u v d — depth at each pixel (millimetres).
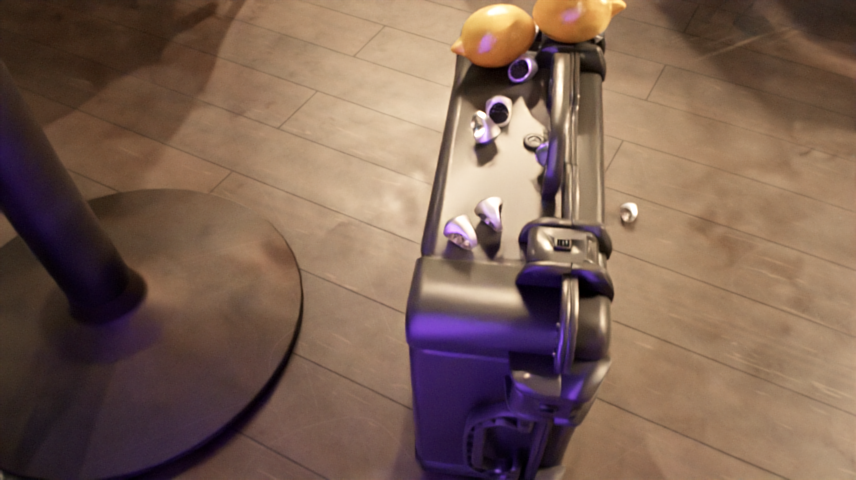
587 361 495
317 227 1007
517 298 504
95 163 1099
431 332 499
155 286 873
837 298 915
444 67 1257
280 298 896
